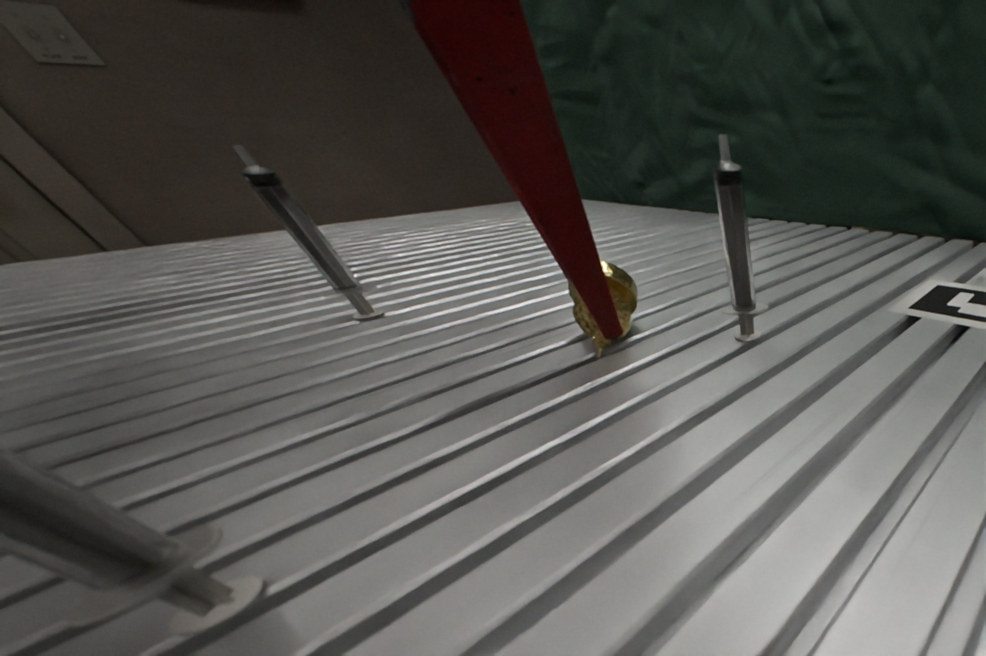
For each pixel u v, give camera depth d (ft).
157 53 3.881
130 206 4.047
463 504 0.463
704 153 1.806
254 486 0.467
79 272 1.268
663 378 0.654
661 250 1.363
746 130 1.656
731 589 0.351
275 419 0.585
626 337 0.788
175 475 0.485
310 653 0.319
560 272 1.184
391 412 0.610
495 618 0.334
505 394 0.638
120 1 3.668
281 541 0.402
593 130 2.144
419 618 0.335
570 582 0.379
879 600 0.340
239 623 0.351
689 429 0.579
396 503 0.441
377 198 5.350
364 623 0.341
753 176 1.756
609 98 1.972
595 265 0.606
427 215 2.070
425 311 0.926
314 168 4.858
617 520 0.416
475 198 6.148
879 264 1.175
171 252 1.477
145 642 0.323
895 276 1.077
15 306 1.013
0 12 3.315
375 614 0.346
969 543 0.385
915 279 1.077
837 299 0.978
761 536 0.446
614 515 0.421
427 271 1.203
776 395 0.606
